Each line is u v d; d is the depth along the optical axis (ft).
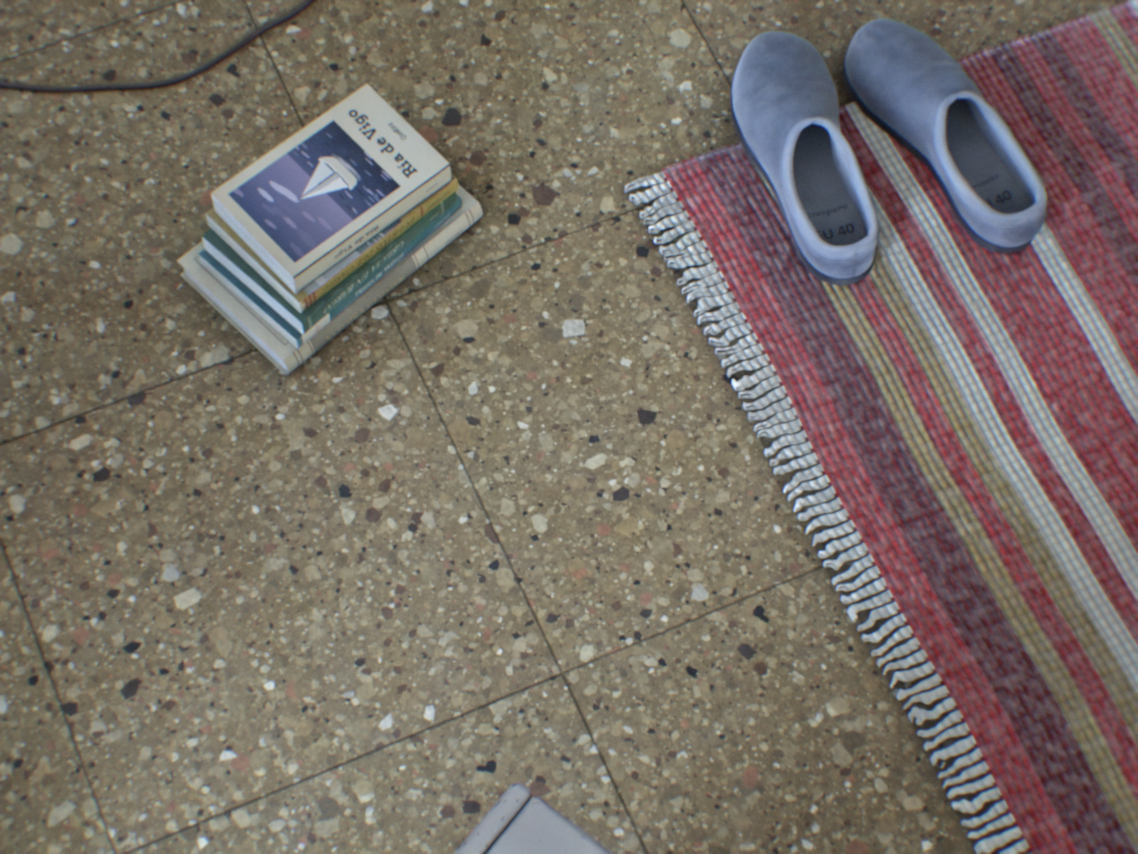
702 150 7.284
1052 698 6.449
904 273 7.073
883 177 7.226
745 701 6.445
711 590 6.596
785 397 6.887
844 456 6.772
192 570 6.593
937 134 7.041
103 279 7.027
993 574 6.619
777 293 7.025
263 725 6.385
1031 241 7.106
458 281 7.048
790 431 6.832
